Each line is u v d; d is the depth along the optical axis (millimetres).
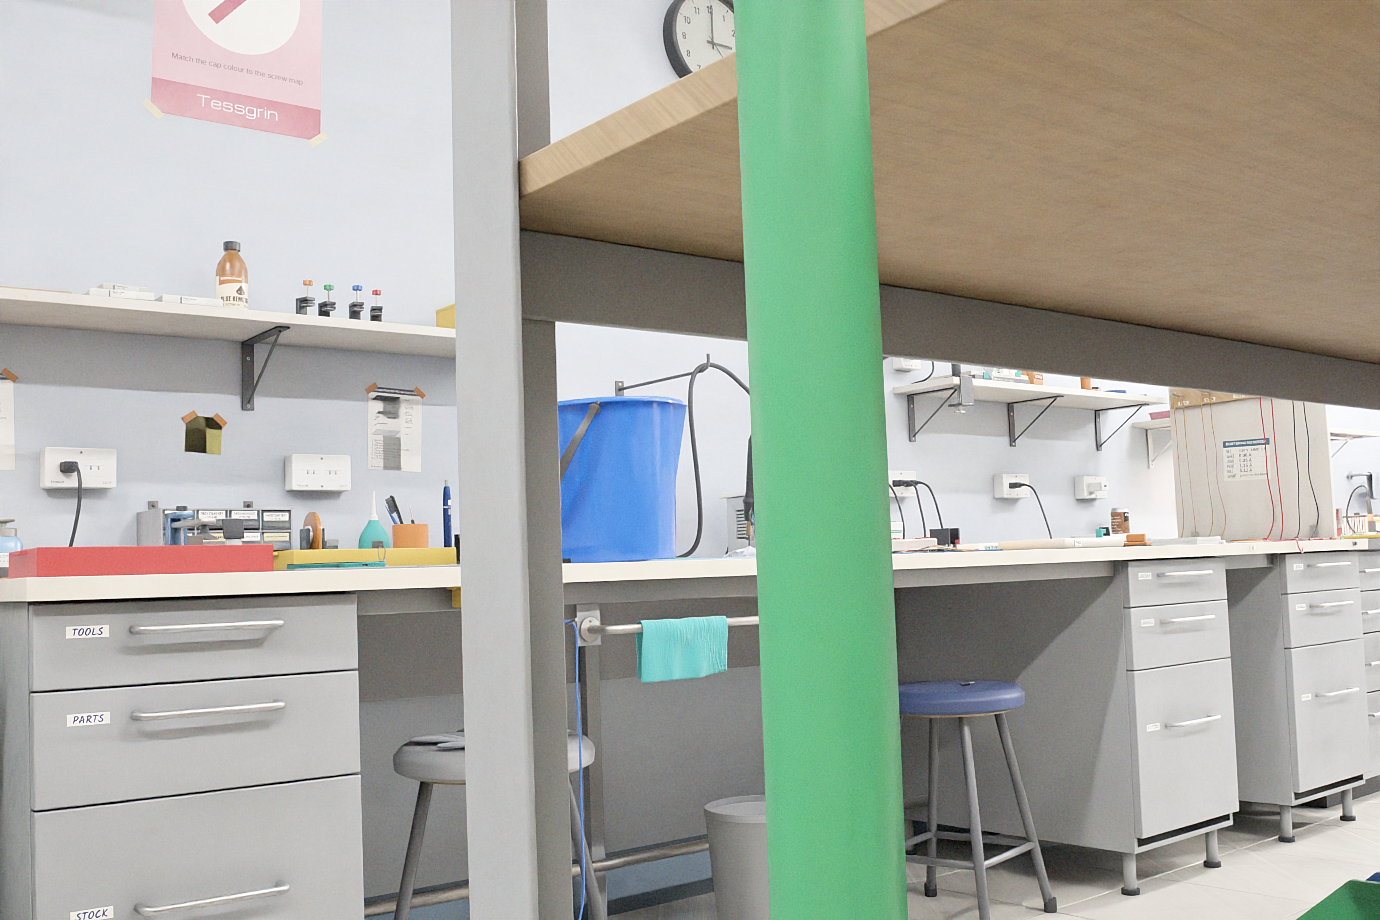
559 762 406
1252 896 2867
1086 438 4227
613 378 3088
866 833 198
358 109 2740
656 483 2204
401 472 2732
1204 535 4006
